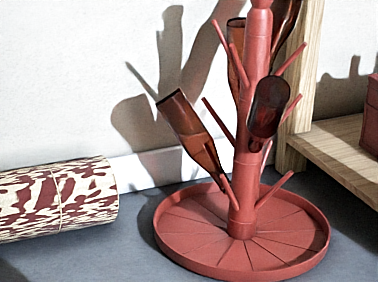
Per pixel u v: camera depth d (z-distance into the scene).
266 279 1.788
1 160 1.920
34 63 1.865
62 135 1.961
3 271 1.786
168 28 1.973
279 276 1.794
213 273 1.789
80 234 1.919
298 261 1.857
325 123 2.216
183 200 2.052
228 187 1.825
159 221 1.967
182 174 2.129
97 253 1.859
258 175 1.871
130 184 2.075
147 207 2.031
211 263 1.835
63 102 1.931
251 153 1.838
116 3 1.894
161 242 1.864
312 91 2.130
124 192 2.076
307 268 1.829
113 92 1.975
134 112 2.020
